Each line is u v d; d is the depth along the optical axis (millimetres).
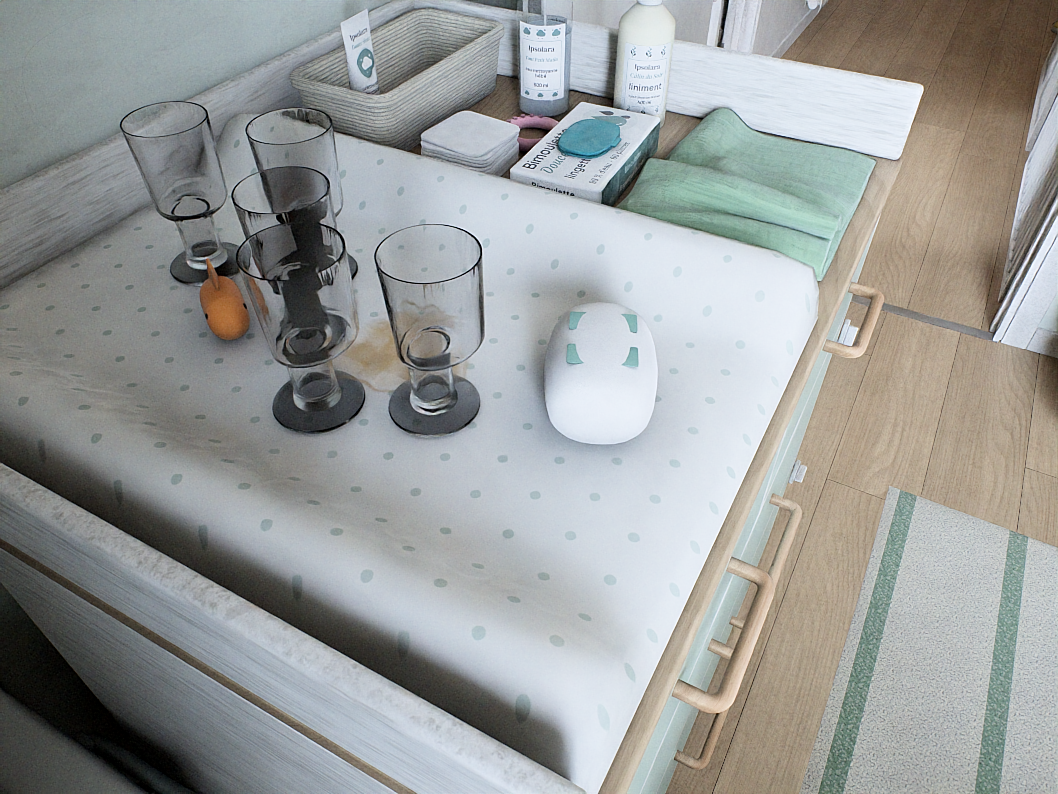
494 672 404
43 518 457
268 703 467
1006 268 2206
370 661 442
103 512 518
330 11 1047
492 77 1085
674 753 961
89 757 746
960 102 3191
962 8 4018
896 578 1556
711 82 1003
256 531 465
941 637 1463
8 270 746
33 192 742
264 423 592
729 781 1284
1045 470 1766
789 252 764
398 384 624
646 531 520
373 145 819
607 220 718
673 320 677
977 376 1994
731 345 657
